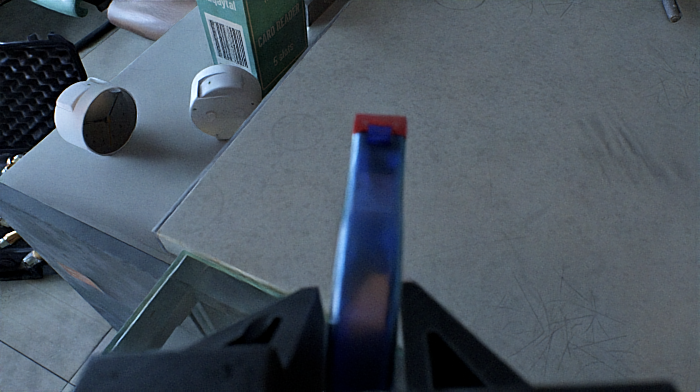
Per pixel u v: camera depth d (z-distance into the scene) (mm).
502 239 385
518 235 387
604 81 492
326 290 361
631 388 66
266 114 470
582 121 460
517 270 369
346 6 577
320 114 469
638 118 461
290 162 434
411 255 377
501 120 462
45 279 1425
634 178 419
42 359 1288
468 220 396
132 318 354
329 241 385
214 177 425
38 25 2160
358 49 526
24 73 1387
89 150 535
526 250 379
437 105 474
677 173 422
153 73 660
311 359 107
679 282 362
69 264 600
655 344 335
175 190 543
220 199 411
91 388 75
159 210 527
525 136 449
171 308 362
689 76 496
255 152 441
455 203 406
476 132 453
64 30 2136
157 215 523
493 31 543
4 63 1341
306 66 511
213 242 386
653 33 538
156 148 580
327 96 484
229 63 607
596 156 434
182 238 388
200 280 375
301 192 414
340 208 404
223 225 395
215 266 379
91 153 576
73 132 521
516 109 470
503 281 364
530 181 419
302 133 454
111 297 637
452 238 386
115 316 742
